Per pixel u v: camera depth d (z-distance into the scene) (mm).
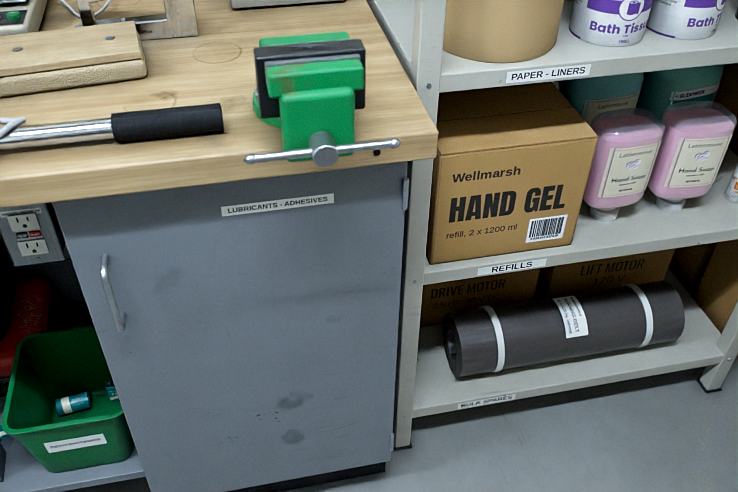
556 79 1064
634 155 1260
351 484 1529
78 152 858
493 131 1179
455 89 1038
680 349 1652
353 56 776
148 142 876
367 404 1290
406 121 919
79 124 851
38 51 966
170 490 1330
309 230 1006
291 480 1483
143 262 979
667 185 1337
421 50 984
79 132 850
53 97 957
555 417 1664
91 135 854
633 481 1540
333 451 1361
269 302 1078
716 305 1721
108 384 1446
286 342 1142
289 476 1383
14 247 955
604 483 1536
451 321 1541
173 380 1142
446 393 1551
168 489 1326
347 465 1402
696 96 1483
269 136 889
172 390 1156
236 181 928
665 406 1690
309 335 1143
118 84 986
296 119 771
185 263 996
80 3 1037
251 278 1040
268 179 936
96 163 841
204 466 1305
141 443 1225
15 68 934
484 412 1672
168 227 951
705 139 1273
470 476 1546
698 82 1461
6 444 1387
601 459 1581
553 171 1201
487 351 1505
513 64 1042
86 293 993
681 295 1787
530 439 1618
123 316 1023
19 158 848
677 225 1372
